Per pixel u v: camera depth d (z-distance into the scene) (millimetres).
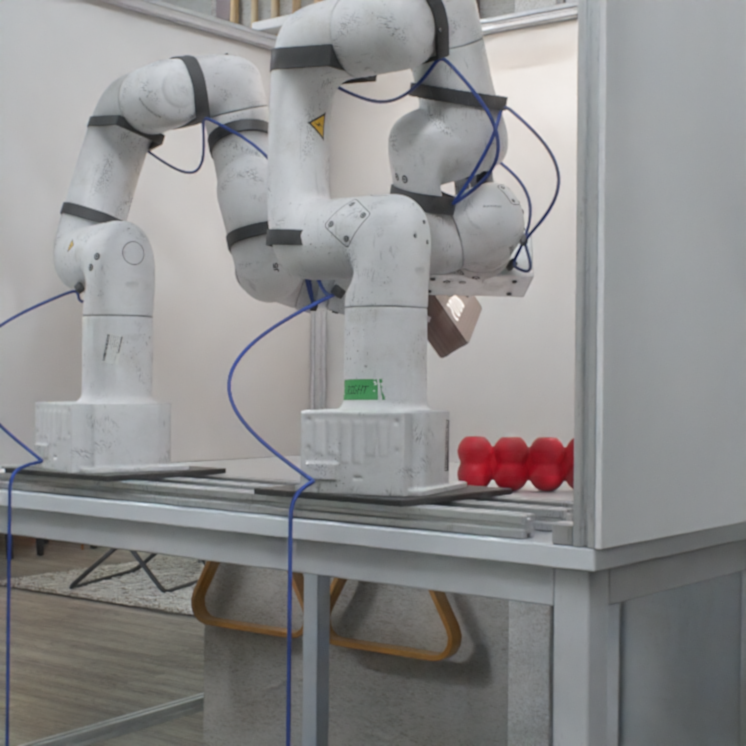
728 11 1231
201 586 2827
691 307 1172
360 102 2261
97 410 1459
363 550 1211
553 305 2021
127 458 1480
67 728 3758
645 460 1106
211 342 2115
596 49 1056
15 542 7917
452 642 2447
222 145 1599
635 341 1091
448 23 1300
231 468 1937
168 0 3826
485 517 1131
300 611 2726
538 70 2042
